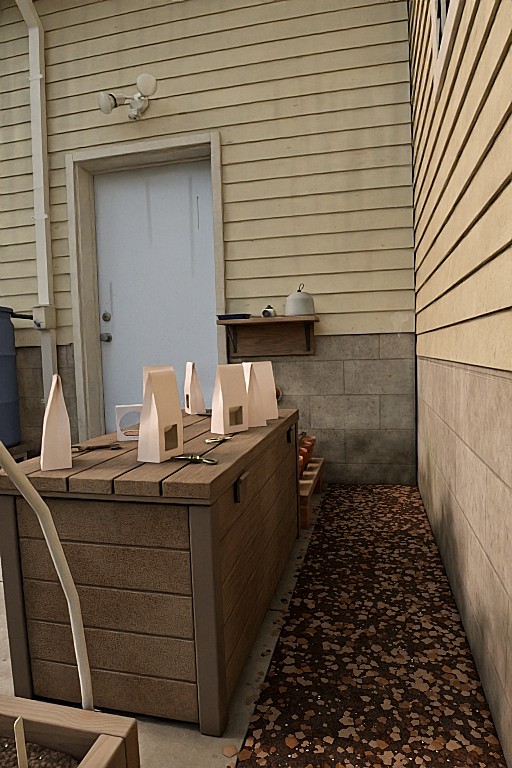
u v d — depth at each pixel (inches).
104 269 129.11
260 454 52.82
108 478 38.46
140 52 115.71
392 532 81.49
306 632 52.97
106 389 131.69
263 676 45.91
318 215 109.45
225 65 111.13
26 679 42.21
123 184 126.05
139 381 129.28
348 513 91.54
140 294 127.31
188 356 125.61
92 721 25.17
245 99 110.76
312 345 111.17
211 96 112.66
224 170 113.36
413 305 106.11
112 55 117.44
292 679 45.19
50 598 41.16
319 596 60.84
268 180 111.35
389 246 106.24
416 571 66.81
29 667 42.25
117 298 128.89
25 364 129.54
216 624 37.67
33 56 118.35
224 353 115.21
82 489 38.94
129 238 126.81
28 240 126.22
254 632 50.36
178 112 114.49
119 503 38.90
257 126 110.86
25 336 128.78
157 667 39.33
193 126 113.99
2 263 128.93
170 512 37.94
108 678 40.50
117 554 39.31
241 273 114.19
